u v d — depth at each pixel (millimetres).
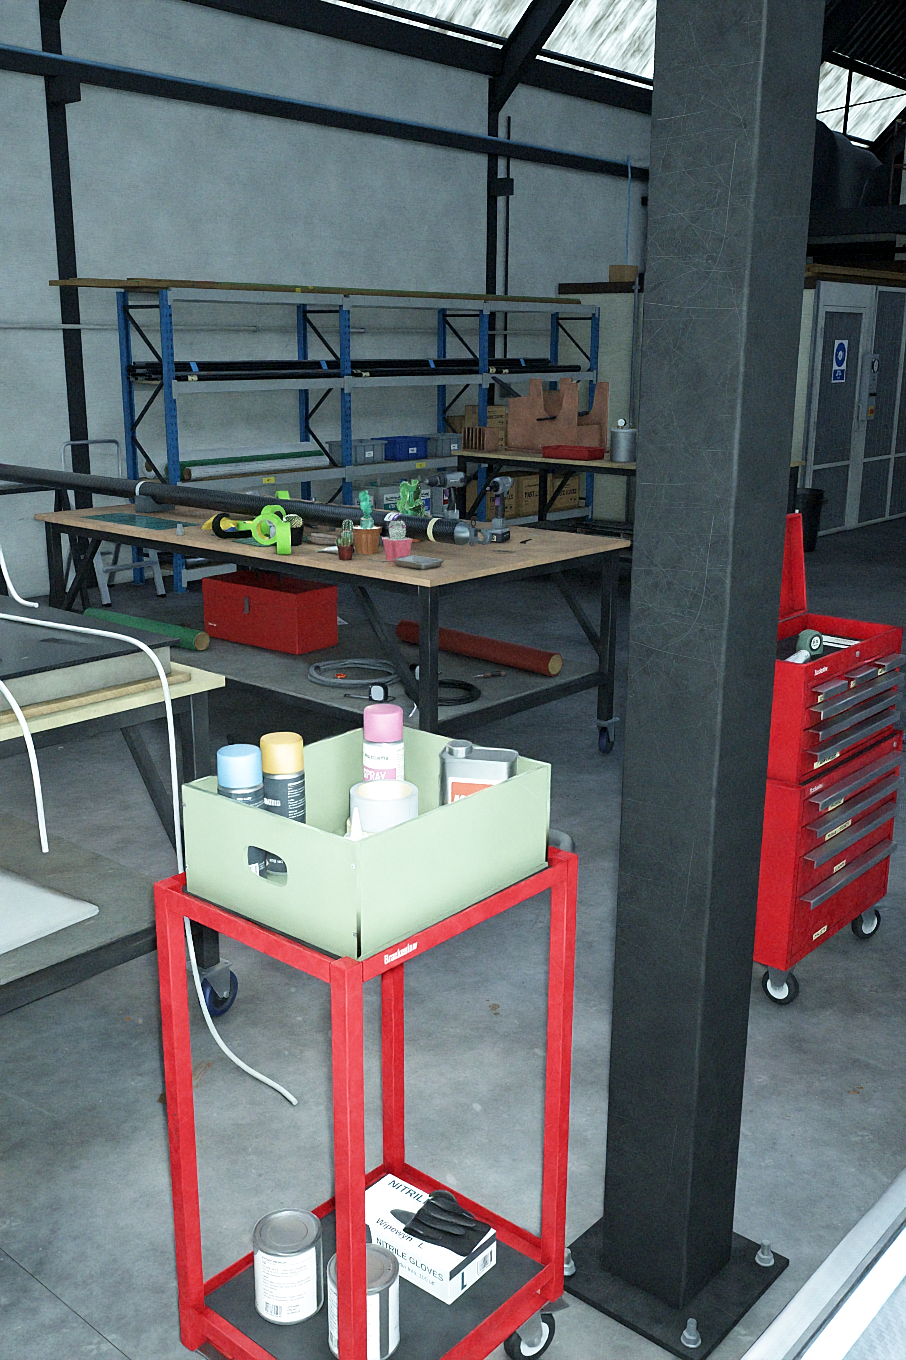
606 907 3981
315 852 1662
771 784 3221
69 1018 3311
